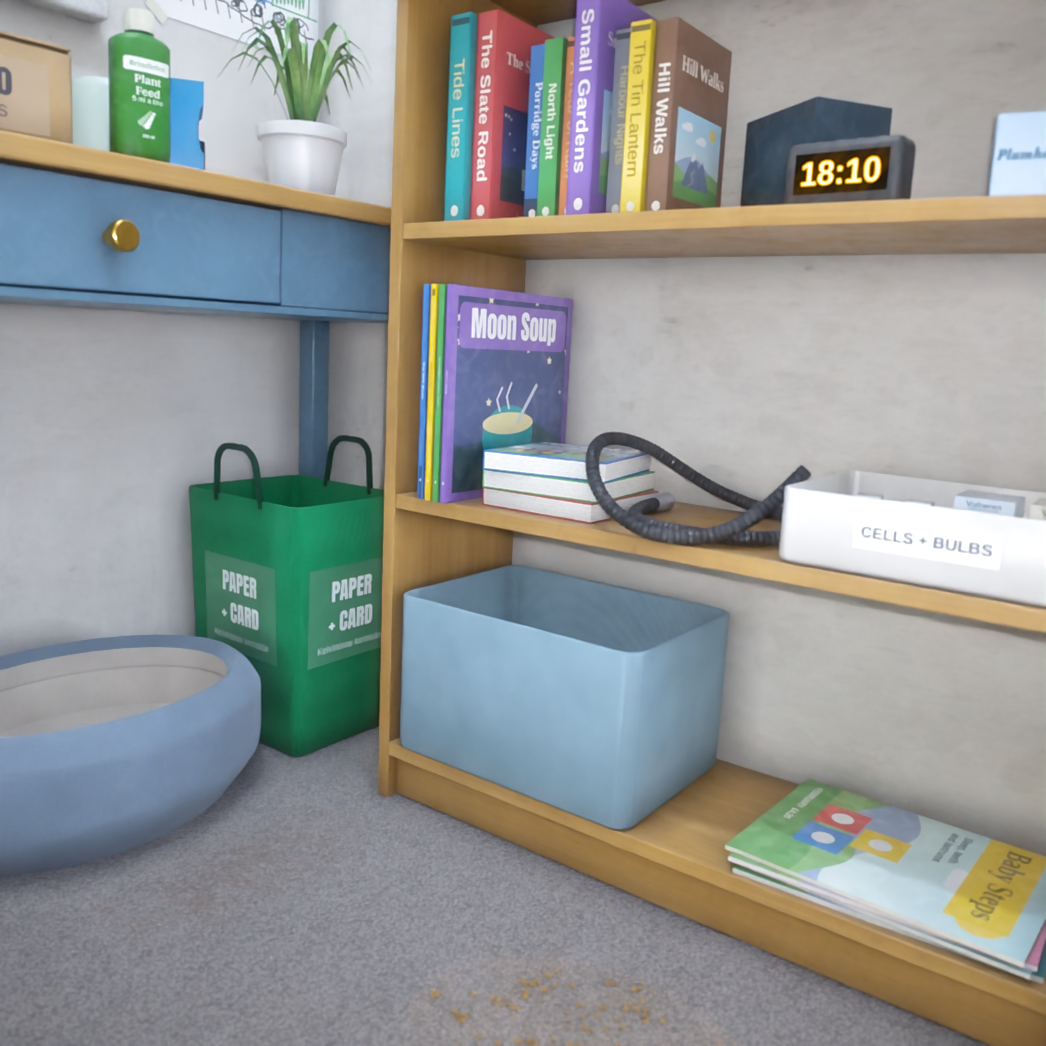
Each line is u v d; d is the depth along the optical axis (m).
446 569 1.253
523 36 1.083
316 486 1.522
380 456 1.540
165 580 1.425
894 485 0.993
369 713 1.423
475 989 0.864
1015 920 0.840
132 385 1.336
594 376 1.252
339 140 1.294
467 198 1.094
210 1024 0.802
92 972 0.858
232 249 1.081
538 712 1.051
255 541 1.304
